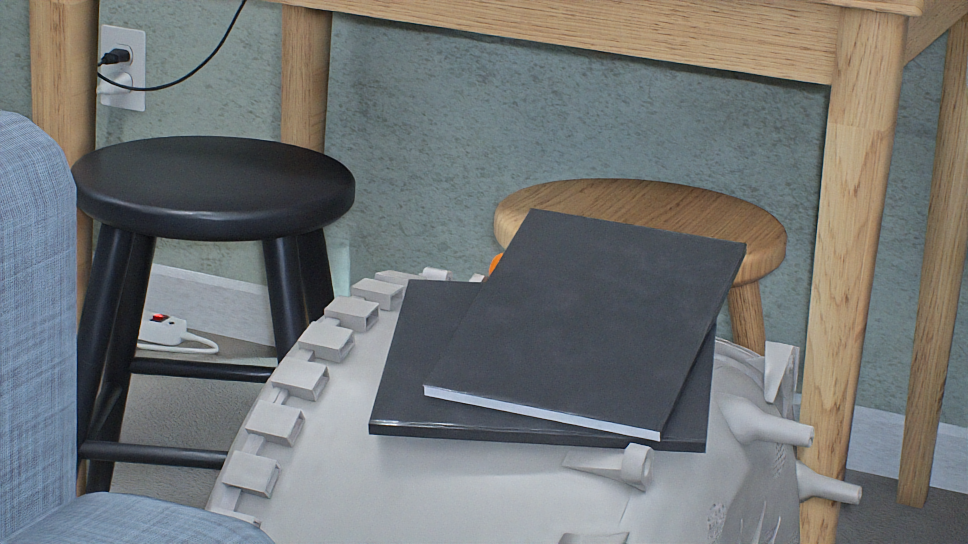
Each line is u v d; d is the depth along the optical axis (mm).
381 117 2850
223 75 2927
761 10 1949
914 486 2610
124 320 2363
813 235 2661
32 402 1028
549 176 2779
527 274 1577
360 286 1614
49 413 1044
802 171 2644
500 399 1460
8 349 1000
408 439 1481
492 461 1460
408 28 2799
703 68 2657
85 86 2270
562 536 1413
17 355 1008
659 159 2713
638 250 1596
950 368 2639
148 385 2838
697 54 1984
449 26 2074
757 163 2664
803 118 2625
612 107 2718
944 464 2664
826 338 1997
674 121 2691
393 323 1586
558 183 2242
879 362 2672
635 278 1567
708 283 1558
